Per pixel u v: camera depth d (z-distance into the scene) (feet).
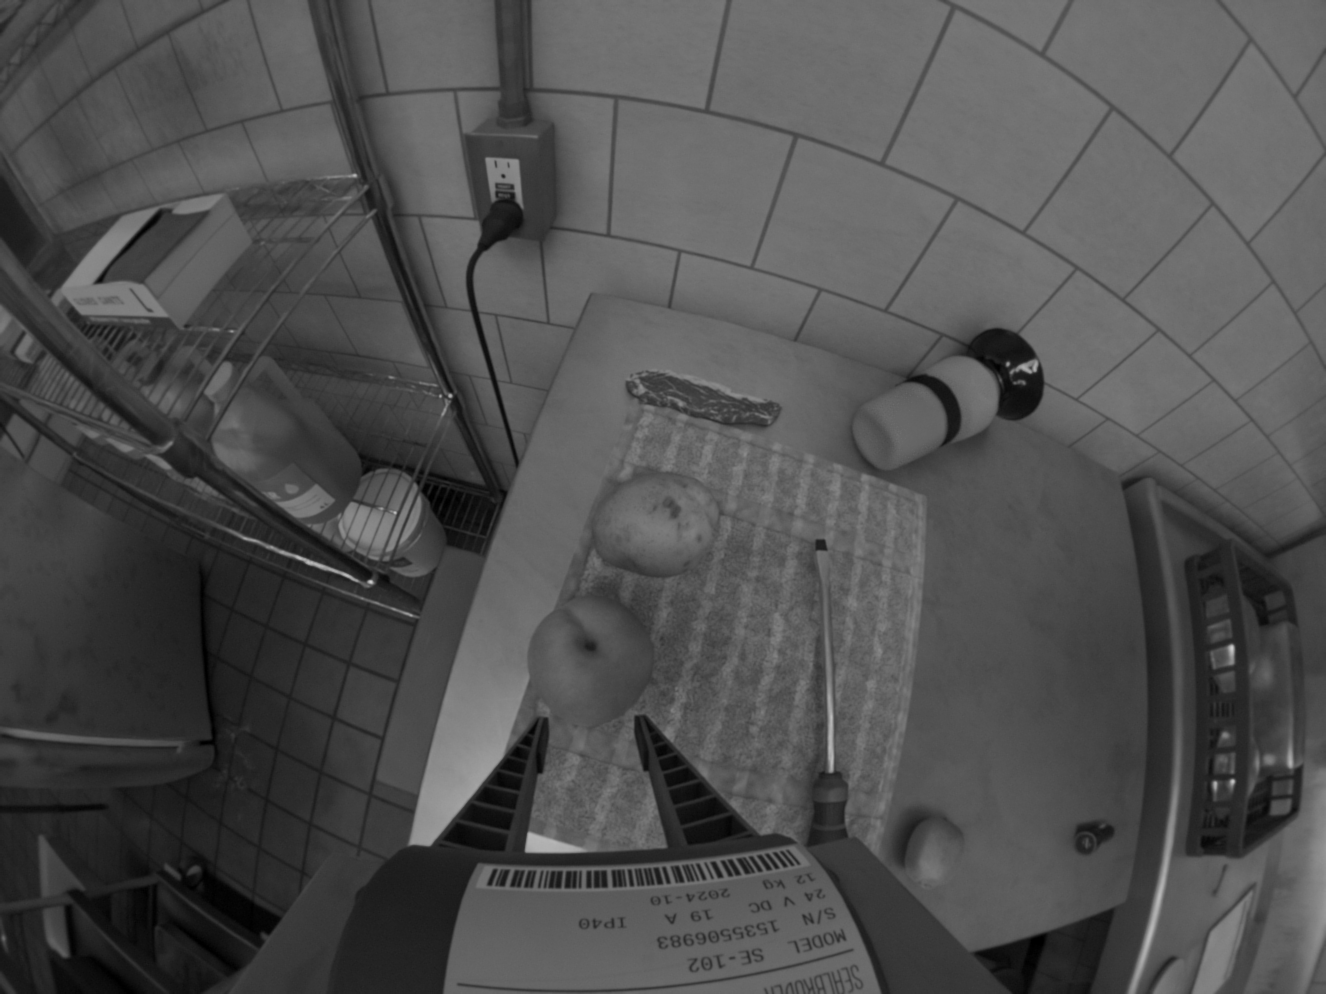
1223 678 1.237
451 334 2.082
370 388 2.675
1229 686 1.218
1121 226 0.821
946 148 0.890
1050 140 0.730
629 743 0.982
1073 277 1.056
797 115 0.946
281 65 0.797
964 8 0.532
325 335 2.209
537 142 1.029
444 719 0.961
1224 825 0.968
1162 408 1.306
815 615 1.143
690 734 1.003
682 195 1.262
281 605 3.605
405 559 2.980
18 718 0.935
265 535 3.827
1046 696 1.123
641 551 0.963
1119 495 1.502
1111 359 1.249
